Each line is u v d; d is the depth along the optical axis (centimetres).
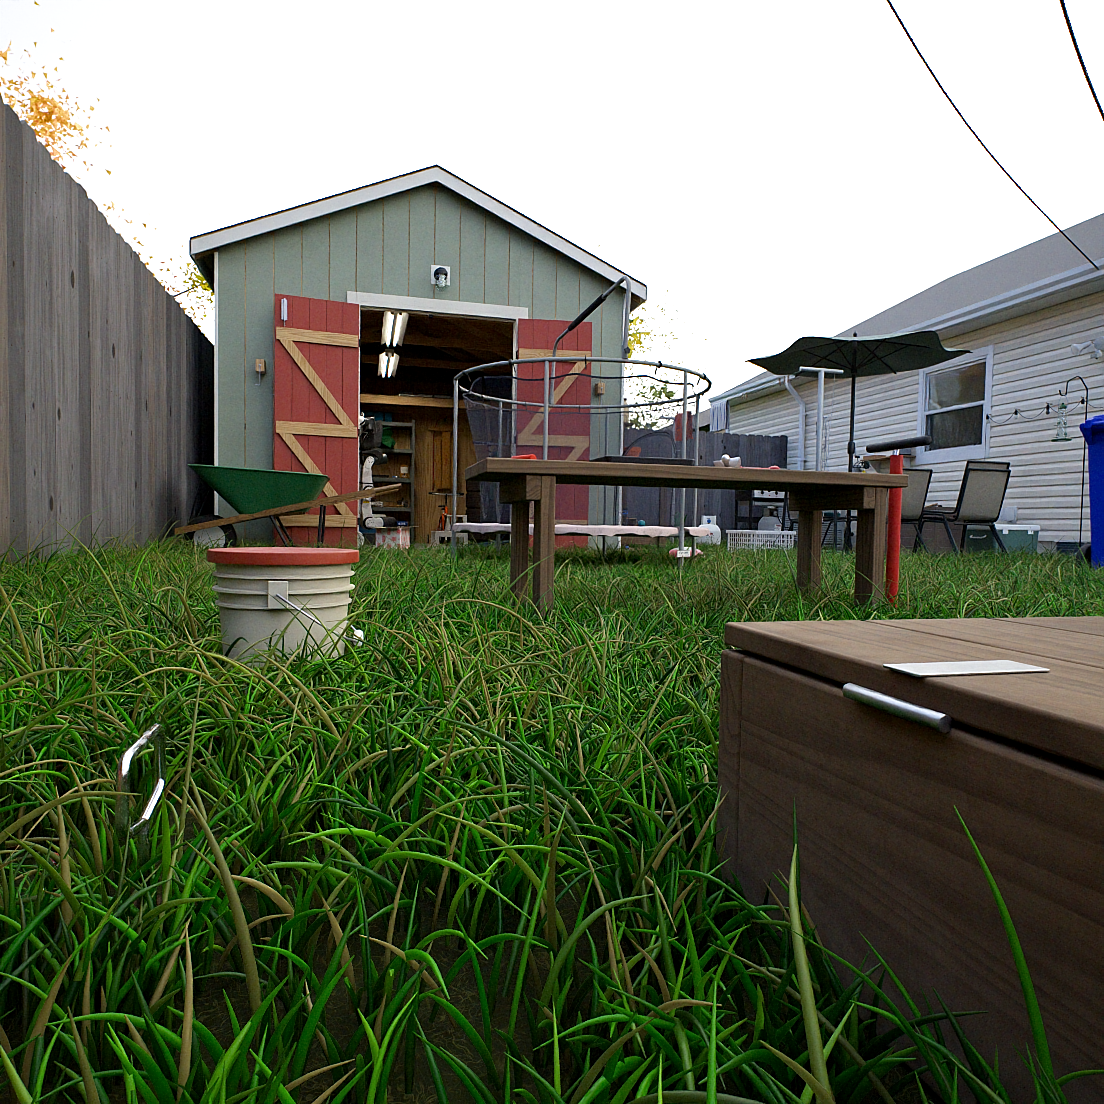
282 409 563.5
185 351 553.3
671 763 71.9
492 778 78.7
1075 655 49.4
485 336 952.0
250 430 572.2
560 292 628.0
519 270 618.5
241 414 570.1
